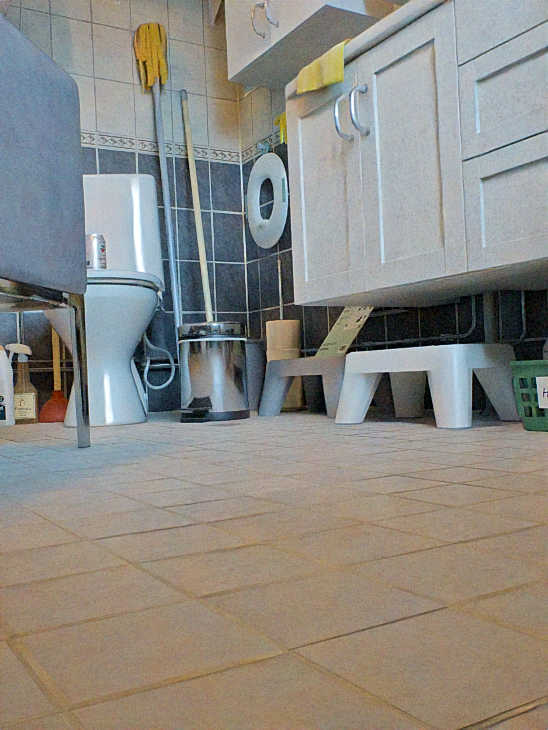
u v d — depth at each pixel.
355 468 0.964
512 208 1.327
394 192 1.597
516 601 0.394
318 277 1.850
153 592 0.441
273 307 2.895
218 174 3.022
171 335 2.890
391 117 1.598
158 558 0.524
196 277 2.954
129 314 2.114
